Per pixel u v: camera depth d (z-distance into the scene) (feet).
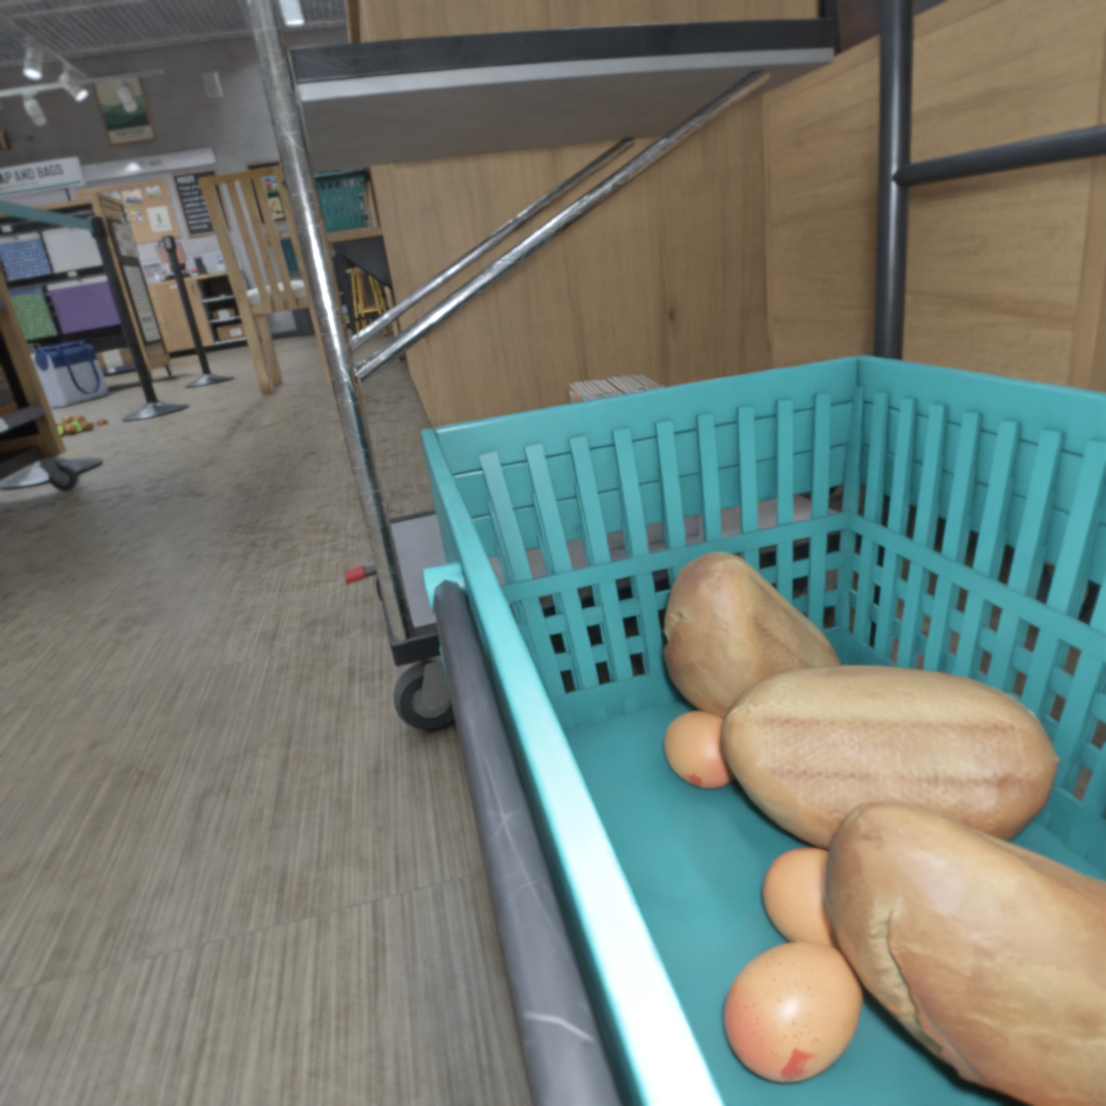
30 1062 1.412
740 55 1.859
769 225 3.433
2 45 23.161
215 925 1.710
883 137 1.425
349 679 2.747
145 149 27.108
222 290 29.500
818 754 1.080
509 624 0.589
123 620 3.590
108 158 26.921
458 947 1.574
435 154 2.601
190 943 1.666
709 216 3.875
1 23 21.518
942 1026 0.681
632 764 1.468
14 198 26.637
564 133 2.541
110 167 26.967
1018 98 1.930
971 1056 0.668
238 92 27.147
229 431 8.798
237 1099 1.307
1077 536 1.067
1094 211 1.786
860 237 2.771
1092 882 0.751
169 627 3.431
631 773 1.443
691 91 2.106
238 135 27.681
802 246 3.190
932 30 2.175
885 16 1.338
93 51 25.295
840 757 1.070
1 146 25.606
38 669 3.181
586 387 2.885
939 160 1.316
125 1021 1.486
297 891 1.784
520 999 0.312
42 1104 1.326
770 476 1.601
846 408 1.583
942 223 2.329
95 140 26.601
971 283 2.262
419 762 2.215
